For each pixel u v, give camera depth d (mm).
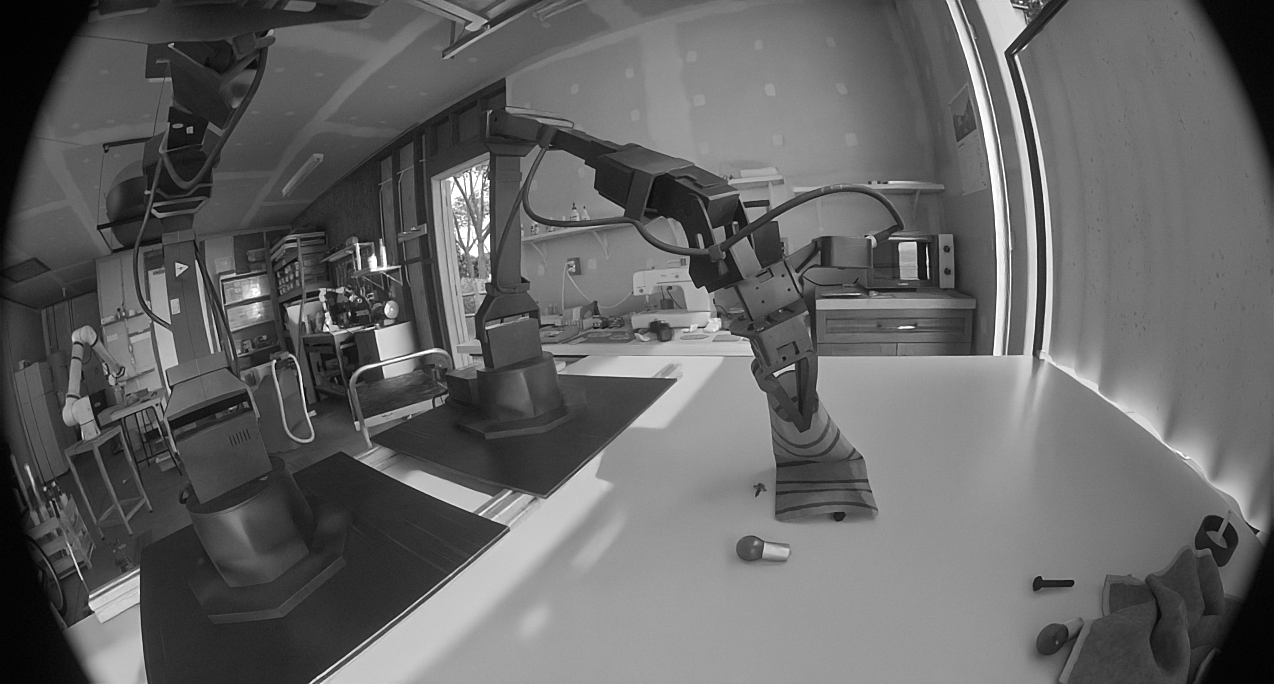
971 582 200
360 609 197
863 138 1709
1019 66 644
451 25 1514
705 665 200
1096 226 372
